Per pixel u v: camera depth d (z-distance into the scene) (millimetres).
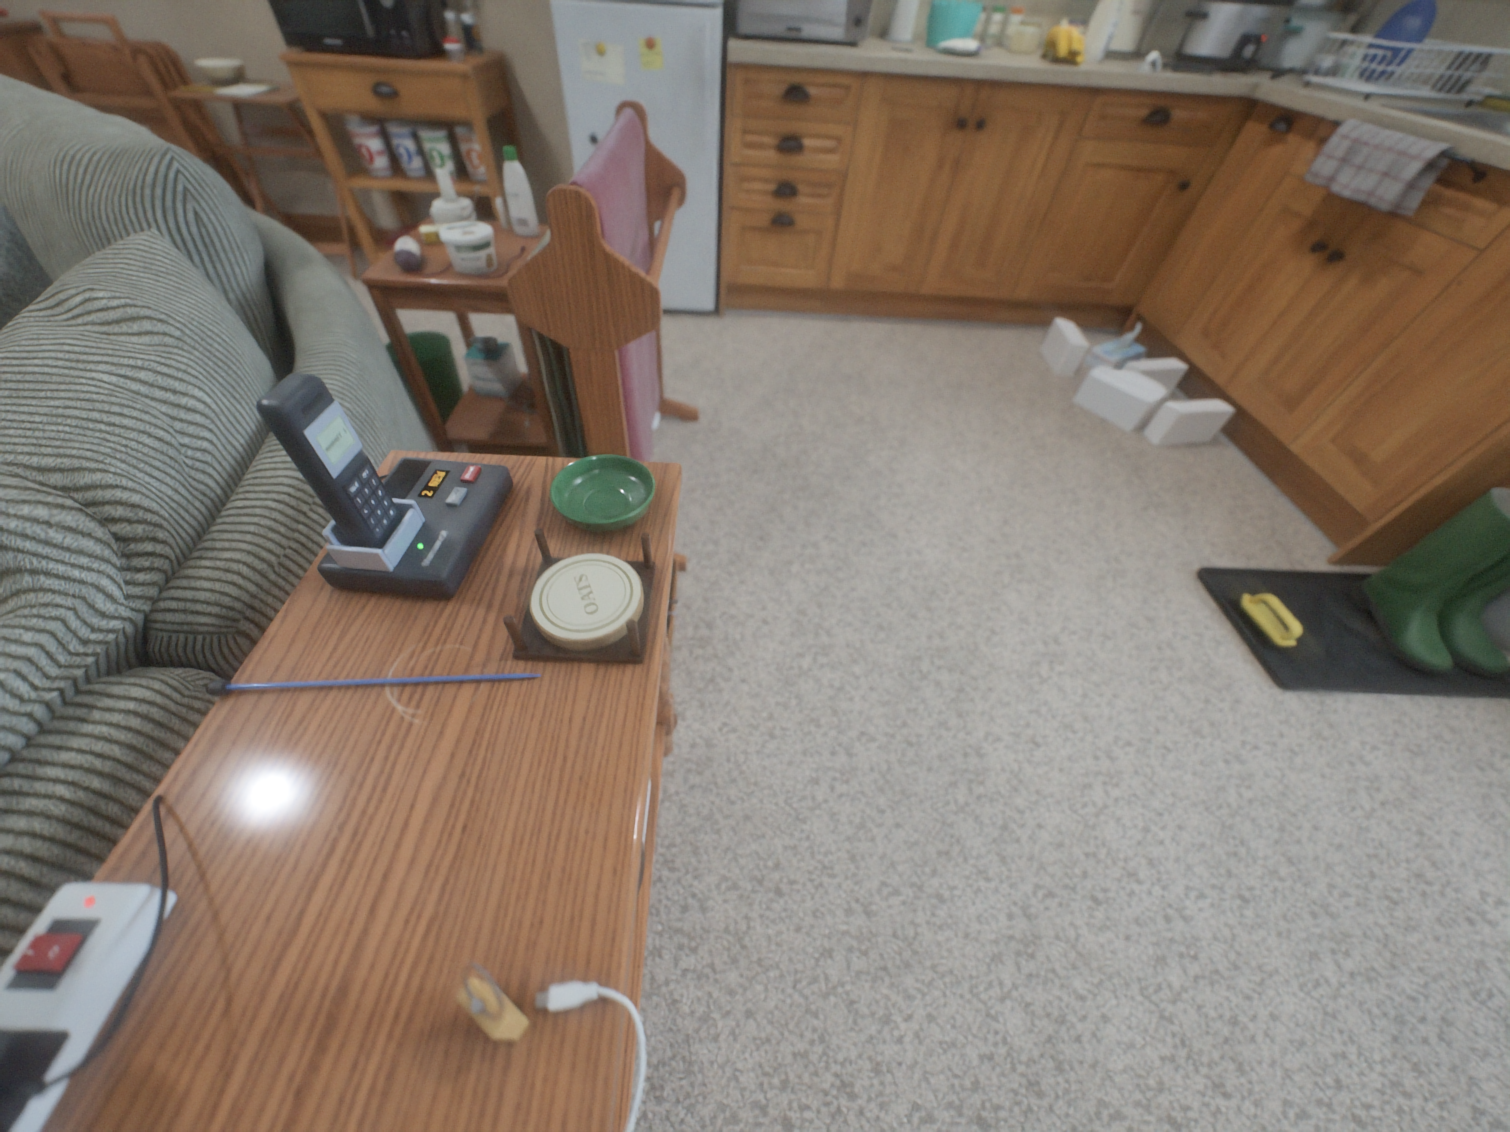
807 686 1264
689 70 1845
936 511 1691
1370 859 1071
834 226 2225
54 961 282
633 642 439
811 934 944
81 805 408
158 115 2243
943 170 2079
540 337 1133
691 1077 817
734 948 925
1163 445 1992
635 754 408
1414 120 1424
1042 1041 864
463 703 428
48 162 856
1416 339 1433
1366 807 1139
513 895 344
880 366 2279
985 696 1269
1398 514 1461
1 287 728
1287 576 1566
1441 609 1424
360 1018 302
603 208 908
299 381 381
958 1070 837
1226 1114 819
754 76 1881
